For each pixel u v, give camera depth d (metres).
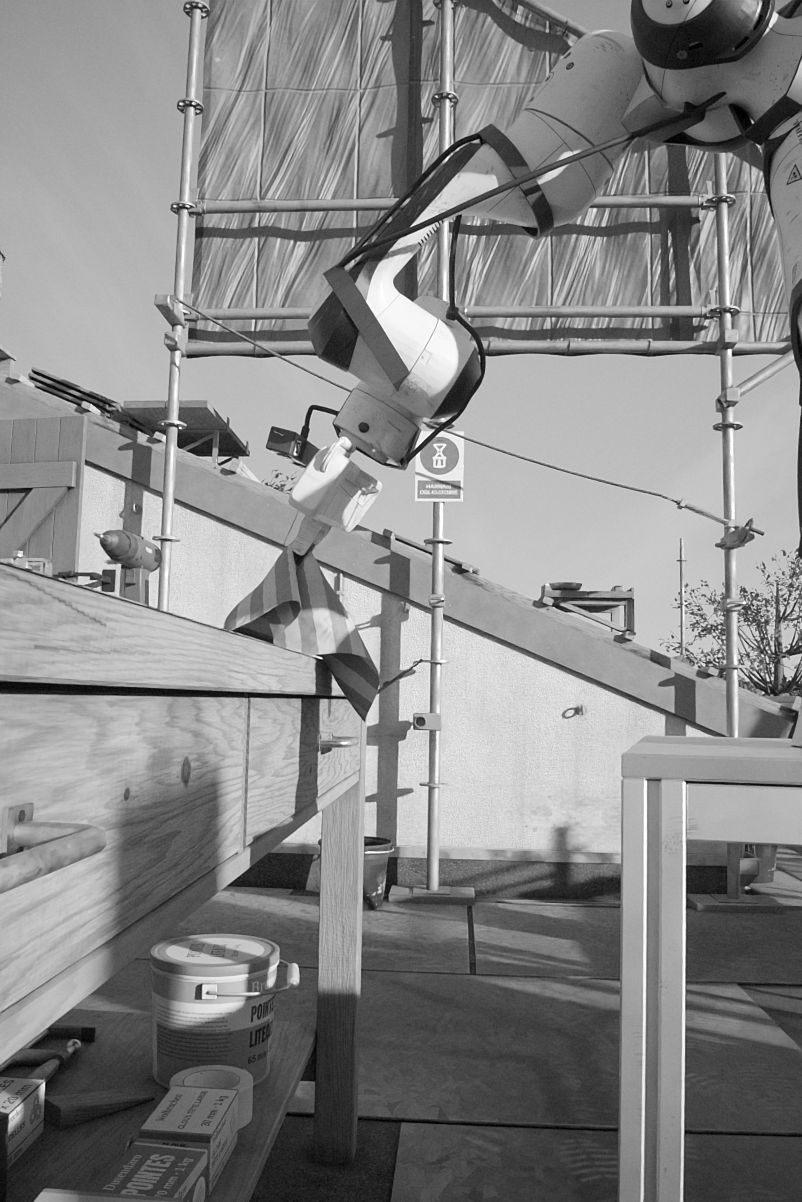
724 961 2.918
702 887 3.855
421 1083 1.946
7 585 0.324
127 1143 1.196
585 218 4.197
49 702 0.398
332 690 1.171
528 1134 1.717
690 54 0.793
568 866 3.902
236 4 4.404
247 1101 1.278
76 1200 0.880
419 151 4.237
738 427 3.923
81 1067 1.453
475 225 4.223
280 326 4.227
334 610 1.056
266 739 0.855
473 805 3.960
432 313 1.028
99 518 4.204
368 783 4.000
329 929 1.657
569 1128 1.762
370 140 4.304
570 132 0.881
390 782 3.994
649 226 4.152
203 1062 1.370
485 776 3.969
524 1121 1.772
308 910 3.540
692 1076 1.997
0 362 4.840
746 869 4.038
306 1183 1.539
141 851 0.517
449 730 3.999
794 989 2.659
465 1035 2.237
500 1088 1.927
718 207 4.004
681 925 0.587
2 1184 1.046
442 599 3.821
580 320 4.128
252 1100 1.302
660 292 4.112
